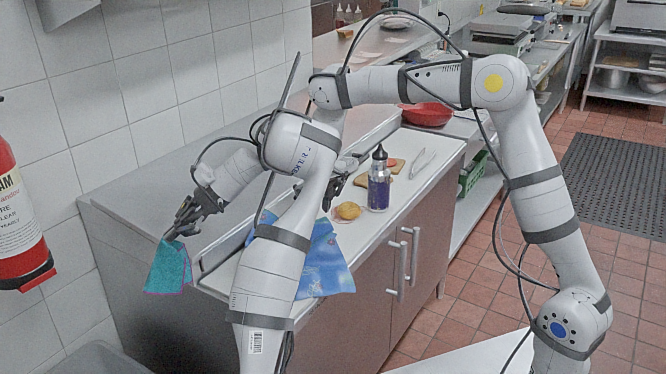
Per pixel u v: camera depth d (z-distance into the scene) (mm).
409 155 1911
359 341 1609
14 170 1144
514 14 3577
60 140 1381
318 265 1331
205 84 1784
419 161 1864
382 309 1719
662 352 2210
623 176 3602
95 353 1573
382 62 2436
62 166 1406
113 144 1527
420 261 1955
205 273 1315
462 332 2338
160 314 1473
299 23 2154
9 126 1259
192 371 1521
